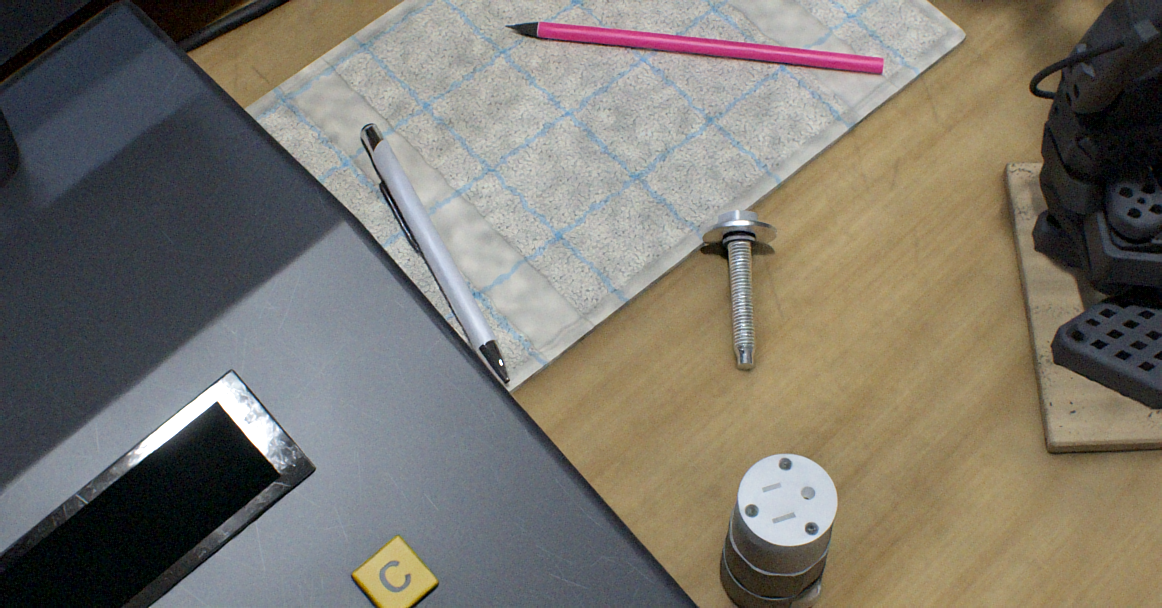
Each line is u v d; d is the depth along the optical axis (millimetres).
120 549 528
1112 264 725
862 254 801
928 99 842
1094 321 754
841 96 838
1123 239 722
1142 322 752
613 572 556
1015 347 777
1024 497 742
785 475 672
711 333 782
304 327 562
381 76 846
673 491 746
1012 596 721
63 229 574
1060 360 758
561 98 839
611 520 562
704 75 844
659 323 785
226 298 561
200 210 577
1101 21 645
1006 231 806
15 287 564
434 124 832
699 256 801
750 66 847
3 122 570
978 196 815
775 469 673
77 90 601
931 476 748
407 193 801
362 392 559
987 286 792
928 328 782
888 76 844
